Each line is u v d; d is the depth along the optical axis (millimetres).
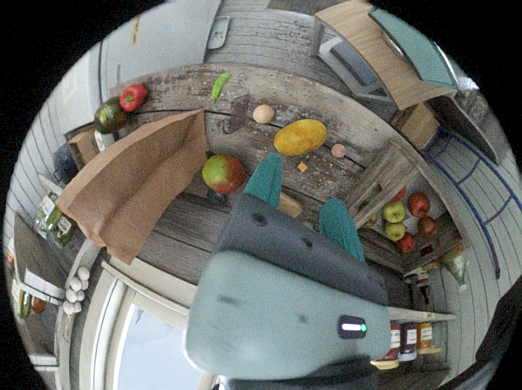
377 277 68
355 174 320
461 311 242
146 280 354
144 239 216
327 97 188
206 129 299
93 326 207
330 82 532
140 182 191
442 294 410
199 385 305
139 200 199
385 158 221
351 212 327
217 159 285
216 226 522
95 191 101
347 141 257
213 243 488
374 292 59
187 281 407
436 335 339
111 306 292
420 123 381
